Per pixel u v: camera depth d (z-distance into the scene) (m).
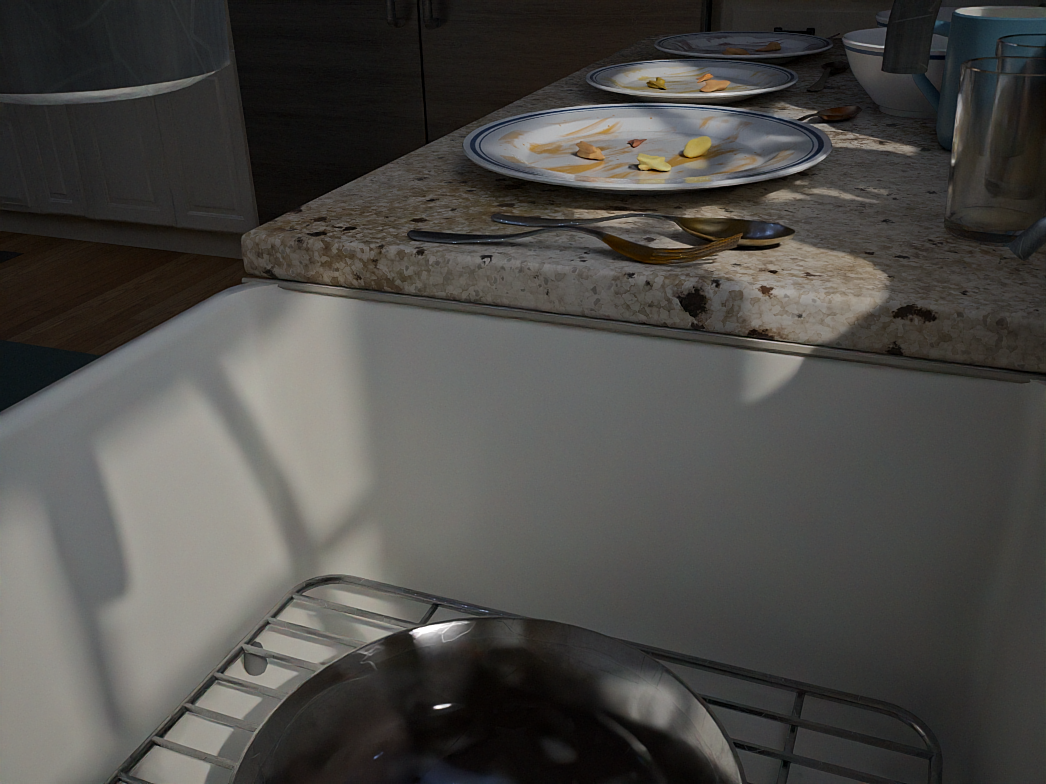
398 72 2.794
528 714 0.572
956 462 0.522
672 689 0.531
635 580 0.630
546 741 0.555
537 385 0.599
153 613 0.591
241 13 2.899
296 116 2.976
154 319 3.008
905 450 0.530
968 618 0.555
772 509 0.574
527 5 2.581
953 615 0.558
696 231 0.602
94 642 0.549
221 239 3.485
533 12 2.583
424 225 0.644
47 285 3.302
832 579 0.578
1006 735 0.464
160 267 3.433
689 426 0.572
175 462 0.591
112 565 0.554
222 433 0.629
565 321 0.574
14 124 3.517
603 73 1.049
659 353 0.560
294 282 0.644
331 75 2.875
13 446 0.481
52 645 0.521
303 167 3.042
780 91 1.024
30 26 0.111
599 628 0.657
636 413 0.581
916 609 0.565
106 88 0.116
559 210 0.666
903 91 0.869
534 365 0.594
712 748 0.499
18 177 3.596
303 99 2.943
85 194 3.531
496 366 0.604
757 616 0.607
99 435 0.532
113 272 3.400
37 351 2.793
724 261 0.567
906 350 0.513
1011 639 0.496
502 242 0.609
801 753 0.582
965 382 0.504
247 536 0.668
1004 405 0.501
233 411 0.636
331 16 2.798
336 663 0.549
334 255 0.621
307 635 0.686
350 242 0.617
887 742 0.555
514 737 0.558
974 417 0.509
